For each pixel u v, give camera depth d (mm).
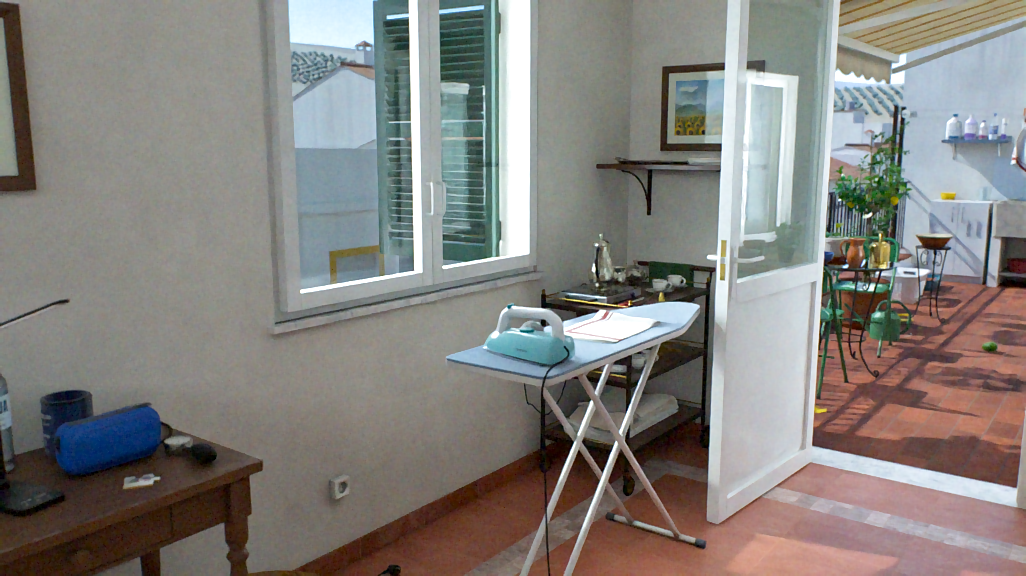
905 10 3934
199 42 2299
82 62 2056
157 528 1809
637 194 4250
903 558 2987
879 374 5396
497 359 2343
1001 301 7934
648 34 4095
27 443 2045
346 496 2917
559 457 3958
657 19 4056
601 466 3846
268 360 2593
